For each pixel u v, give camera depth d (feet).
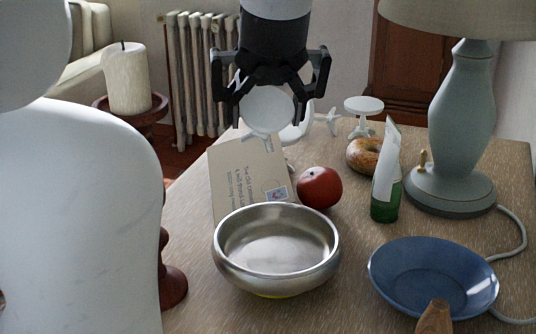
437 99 2.389
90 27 9.213
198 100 9.628
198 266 2.171
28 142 0.785
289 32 1.834
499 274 2.116
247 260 2.063
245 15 1.839
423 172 2.604
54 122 0.813
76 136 0.798
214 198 2.519
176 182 2.753
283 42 1.854
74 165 0.772
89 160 0.783
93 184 0.776
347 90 9.117
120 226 0.819
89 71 8.551
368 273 2.129
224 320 1.911
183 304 1.982
